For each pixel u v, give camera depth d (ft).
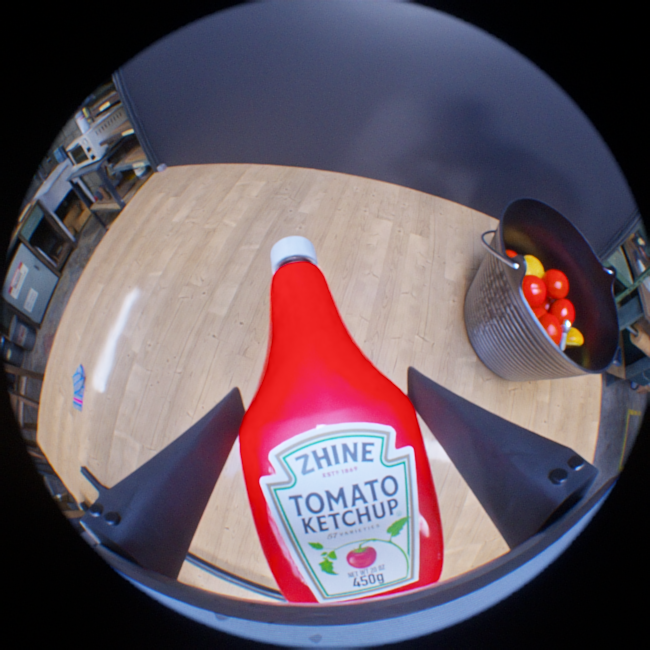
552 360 0.820
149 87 1.241
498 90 0.891
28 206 2.525
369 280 1.709
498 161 1.443
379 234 1.862
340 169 2.117
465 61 0.800
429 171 1.833
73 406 1.313
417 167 1.841
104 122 2.219
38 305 4.024
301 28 0.844
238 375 1.476
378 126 1.592
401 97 1.287
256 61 1.153
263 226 1.911
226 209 2.011
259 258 1.791
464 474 0.201
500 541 0.962
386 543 0.238
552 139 0.969
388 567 0.217
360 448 0.303
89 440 1.227
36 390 3.470
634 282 1.457
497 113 1.072
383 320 1.600
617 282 2.850
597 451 2.848
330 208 1.972
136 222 2.054
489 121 1.169
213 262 1.792
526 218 1.214
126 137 2.989
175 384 1.447
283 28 0.843
